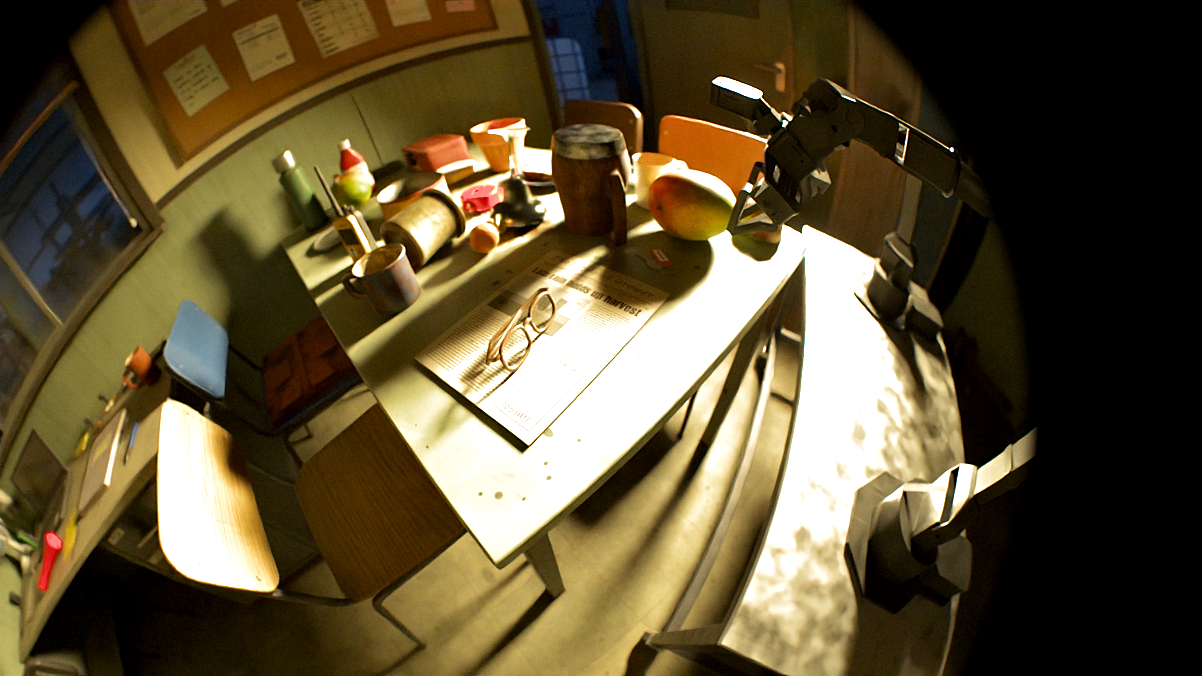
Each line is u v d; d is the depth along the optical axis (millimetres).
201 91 556
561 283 497
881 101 349
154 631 1096
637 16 1048
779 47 628
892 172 522
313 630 1011
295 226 1063
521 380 415
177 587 1220
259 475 1001
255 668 950
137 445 620
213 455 545
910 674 134
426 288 581
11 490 602
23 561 551
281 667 944
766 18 541
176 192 722
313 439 1496
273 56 612
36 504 624
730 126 1227
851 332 457
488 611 944
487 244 568
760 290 404
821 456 376
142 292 824
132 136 500
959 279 501
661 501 989
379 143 1033
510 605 940
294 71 690
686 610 640
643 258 491
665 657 739
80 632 785
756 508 875
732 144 643
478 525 336
